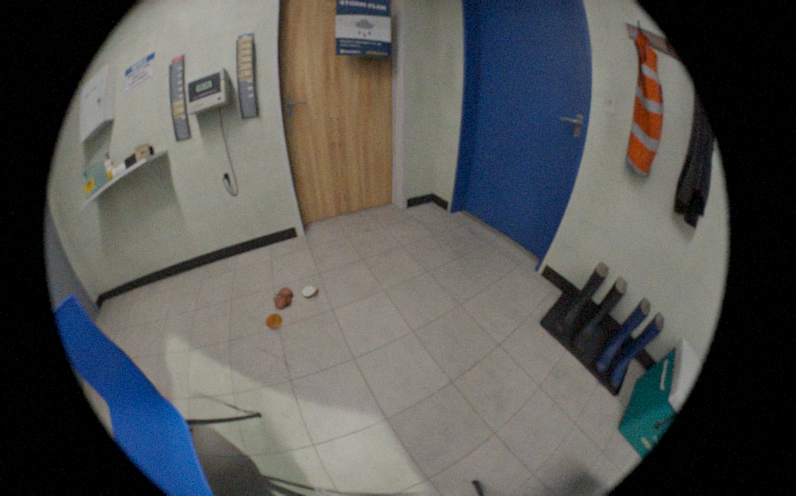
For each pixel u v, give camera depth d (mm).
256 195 1258
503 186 1443
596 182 687
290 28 840
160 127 641
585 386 480
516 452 357
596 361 538
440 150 1754
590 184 725
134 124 479
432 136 1699
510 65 959
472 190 1757
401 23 1026
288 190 1364
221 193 1112
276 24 698
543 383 582
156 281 1010
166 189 851
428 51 1232
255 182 1212
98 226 466
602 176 644
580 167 752
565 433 335
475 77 1230
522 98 1017
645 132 297
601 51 314
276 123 1089
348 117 1435
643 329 389
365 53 1074
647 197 415
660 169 301
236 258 1337
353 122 1475
